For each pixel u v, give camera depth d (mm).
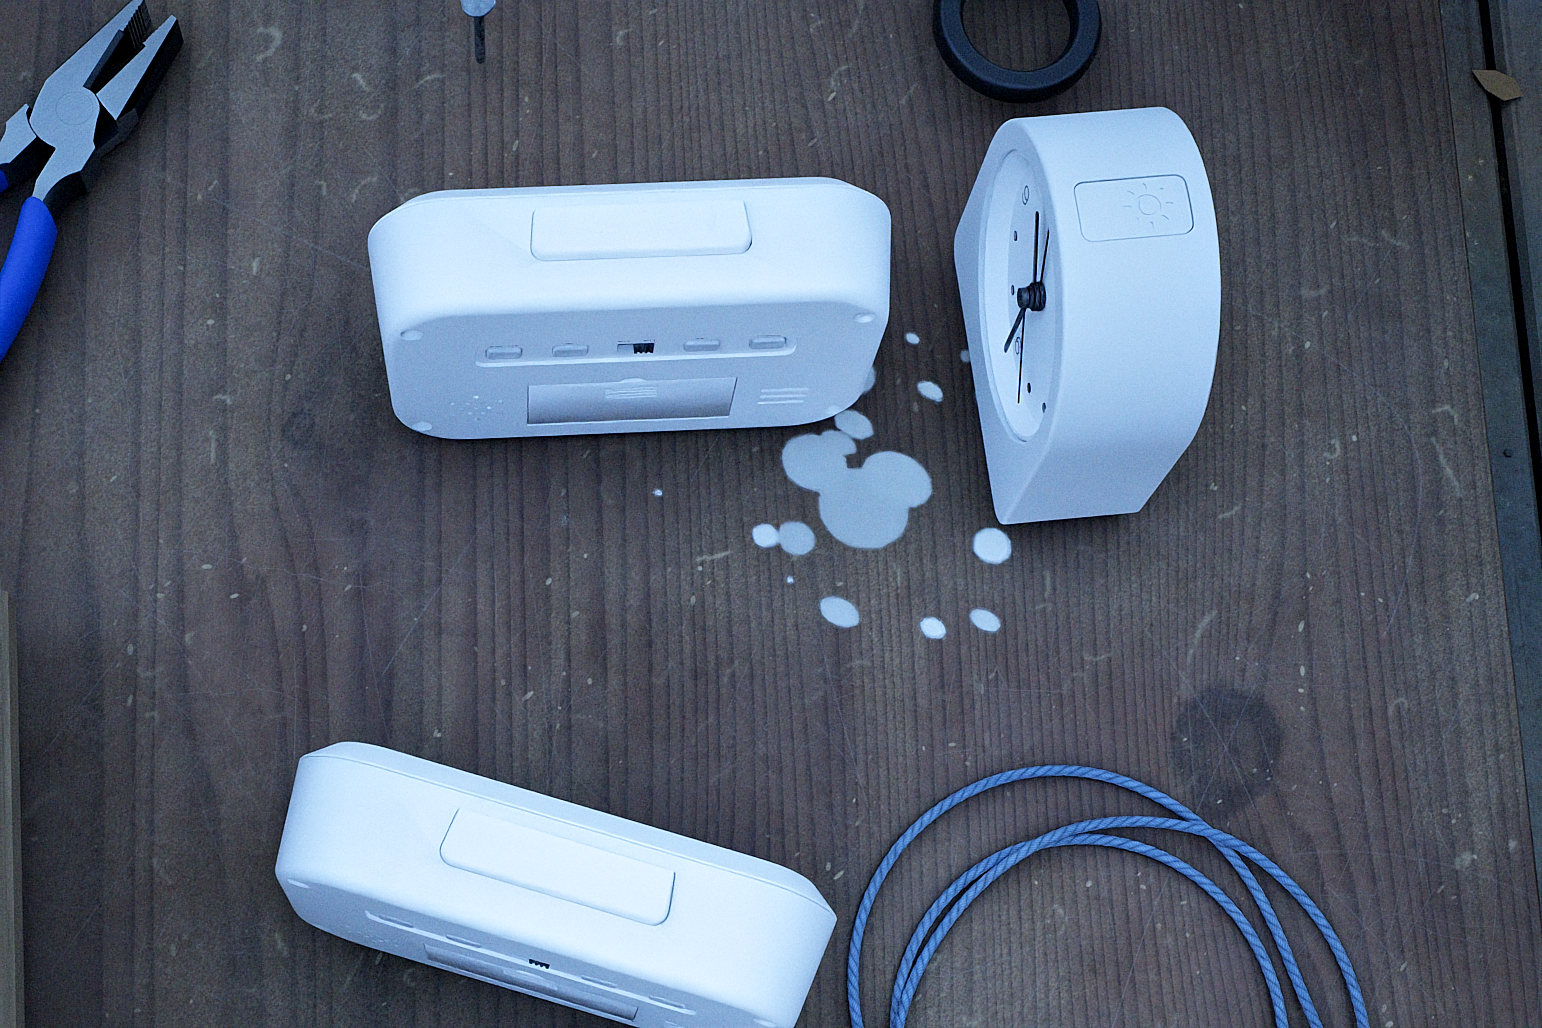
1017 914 585
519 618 599
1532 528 1450
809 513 609
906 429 616
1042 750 595
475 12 604
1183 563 609
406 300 533
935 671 599
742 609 602
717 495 609
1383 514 614
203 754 587
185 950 575
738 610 602
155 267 620
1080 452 553
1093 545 610
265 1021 571
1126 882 588
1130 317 524
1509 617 1434
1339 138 641
